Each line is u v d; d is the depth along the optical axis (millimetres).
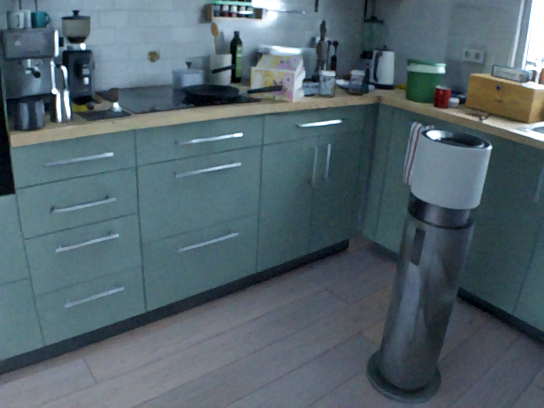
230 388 1672
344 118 2299
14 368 1612
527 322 1955
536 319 1916
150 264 1830
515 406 1618
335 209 2490
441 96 2132
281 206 2212
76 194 1532
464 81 2580
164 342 1881
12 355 1542
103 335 1844
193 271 1989
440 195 1381
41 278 1537
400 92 2535
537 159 1800
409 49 2851
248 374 1749
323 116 2197
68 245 1570
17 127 1334
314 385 1715
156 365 1749
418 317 1542
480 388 1714
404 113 2313
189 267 1967
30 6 1691
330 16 2764
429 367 1632
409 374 1633
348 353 1898
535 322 1922
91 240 1586
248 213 2088
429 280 1488
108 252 1687
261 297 2245
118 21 1959
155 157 1691
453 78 2635
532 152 1813
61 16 1789
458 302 2289
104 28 1929
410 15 2788
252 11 2342
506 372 1800
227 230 2040
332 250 2679
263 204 2130
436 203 1395
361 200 2688
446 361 1866
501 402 1640
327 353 1892
